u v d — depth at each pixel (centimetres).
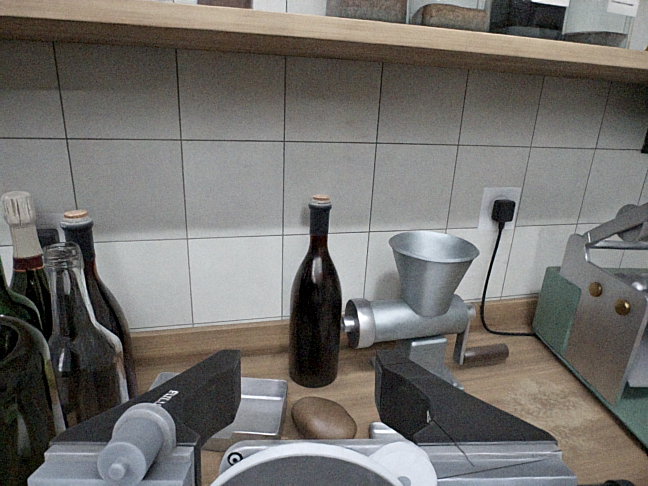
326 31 41.7
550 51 48.5
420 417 15.4
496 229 79.6
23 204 49.1
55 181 58.1
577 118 76.2
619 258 90.7
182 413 14.2
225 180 64.0
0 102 53.4
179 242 65.3
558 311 74.6
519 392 66.3
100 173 59.2
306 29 41.2
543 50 48.2
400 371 17.1
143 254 64.5
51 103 54.9
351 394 64.5
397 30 43.4
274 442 9.9
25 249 50.5
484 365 73.0
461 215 76.7
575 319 70.4
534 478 10.8
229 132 61.9
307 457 8.7
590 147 79.0
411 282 59.8
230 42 47.1
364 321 59.1
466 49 45.9
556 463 11.4
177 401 14.3
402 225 74.3
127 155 59.4
